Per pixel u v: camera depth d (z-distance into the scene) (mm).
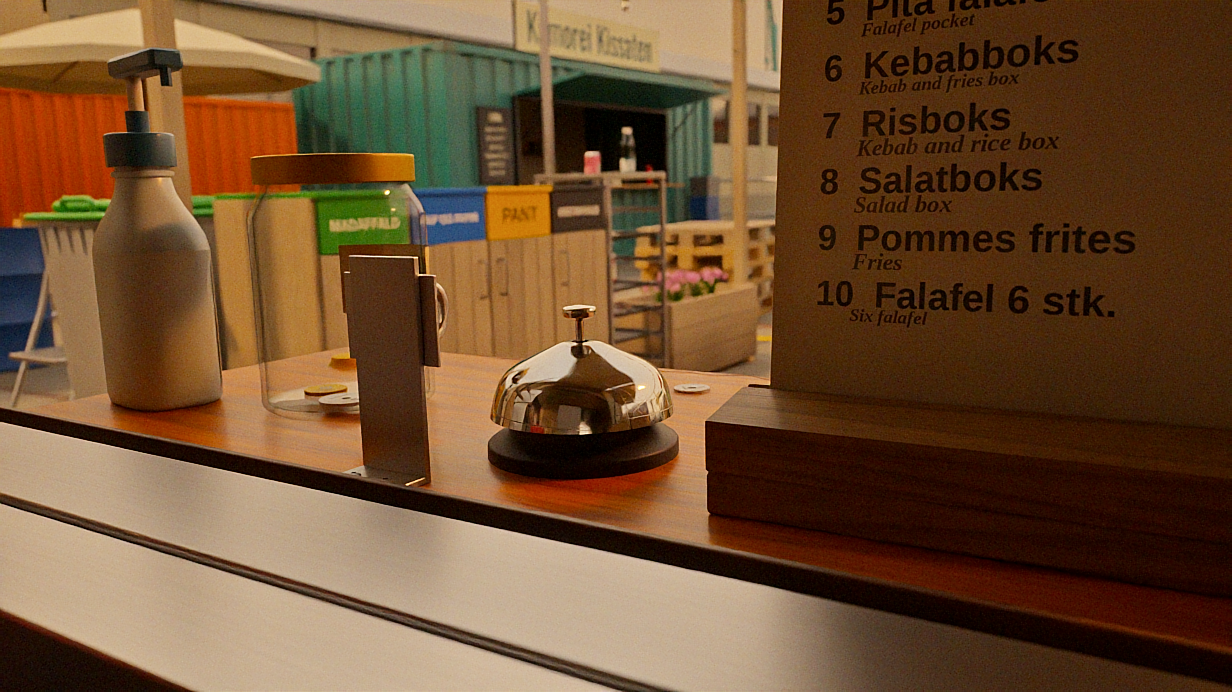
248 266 3148
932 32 326
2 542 284
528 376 406
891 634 208
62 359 3656
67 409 547
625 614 221
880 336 342
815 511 324
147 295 523
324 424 496
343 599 236
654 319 5045
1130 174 299
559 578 242
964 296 327
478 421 494
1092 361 308
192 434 482
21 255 6103
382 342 392
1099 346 307
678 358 5060
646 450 403
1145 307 300
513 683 195
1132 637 208
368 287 392
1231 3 283
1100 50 301
